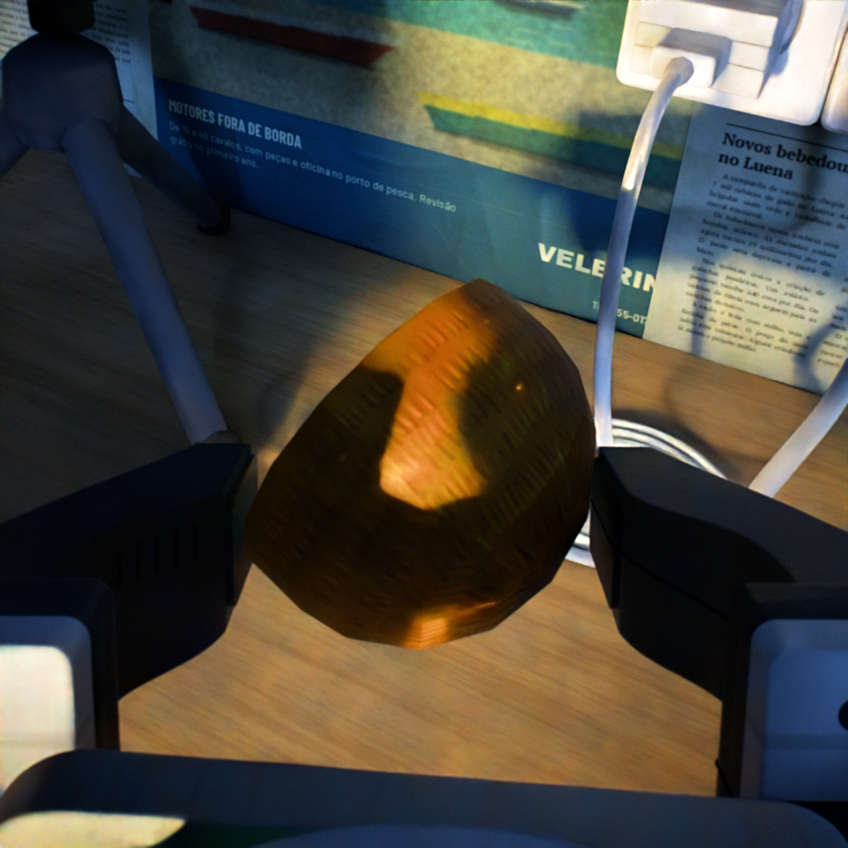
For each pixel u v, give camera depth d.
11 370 0.338
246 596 0.262
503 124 0.378
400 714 0.235
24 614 0.074
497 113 0.377
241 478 0.136
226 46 0.422
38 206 0.444
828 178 0.331
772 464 0.233
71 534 0.111
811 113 0.287
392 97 0.396
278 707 0.234
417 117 0.395
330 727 0.230
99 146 0.301
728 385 0.366
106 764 0.056
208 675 0.240
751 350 0.372
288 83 0.415
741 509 0.121
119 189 0.301
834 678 0.072
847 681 0.072
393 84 0.393
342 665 0.245
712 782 0.226
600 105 0.357
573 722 0.237
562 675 0.248
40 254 0.407
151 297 0.298
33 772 0.056
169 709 0.231
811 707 0.072
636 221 0.371
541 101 0.367
